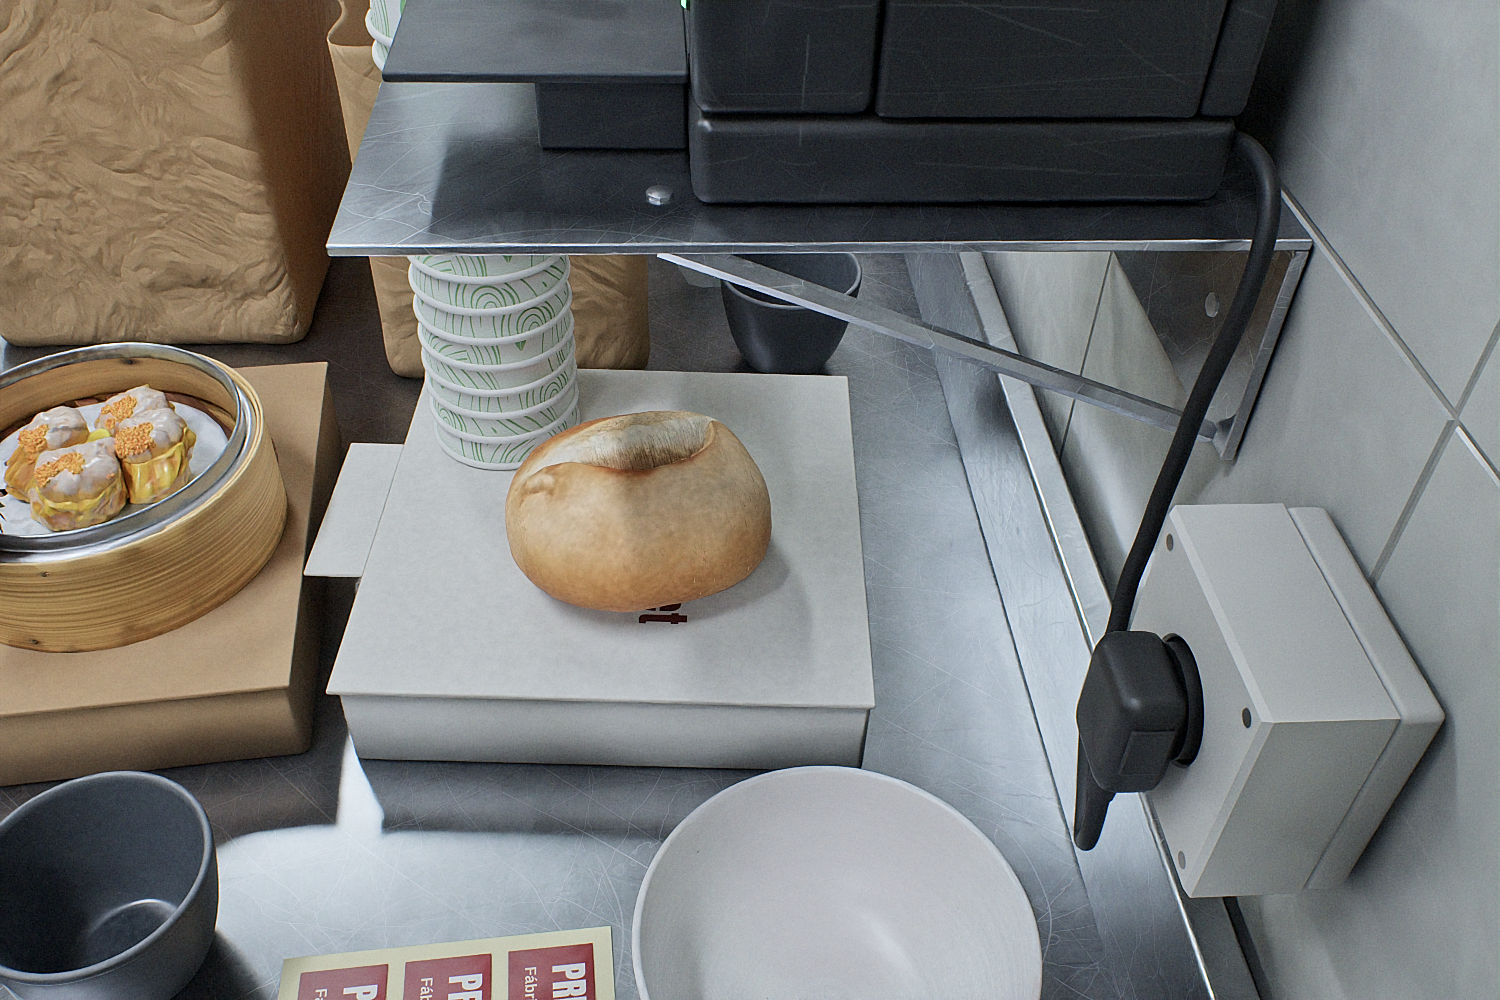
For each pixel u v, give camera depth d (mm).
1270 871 386
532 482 598
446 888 565
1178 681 382
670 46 419
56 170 767
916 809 528
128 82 735
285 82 815
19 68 726
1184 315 495
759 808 534
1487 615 327
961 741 632
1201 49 383
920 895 537
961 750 628
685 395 742
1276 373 436
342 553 640
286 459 691
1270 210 390
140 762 600
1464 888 339
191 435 618
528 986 531
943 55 380
